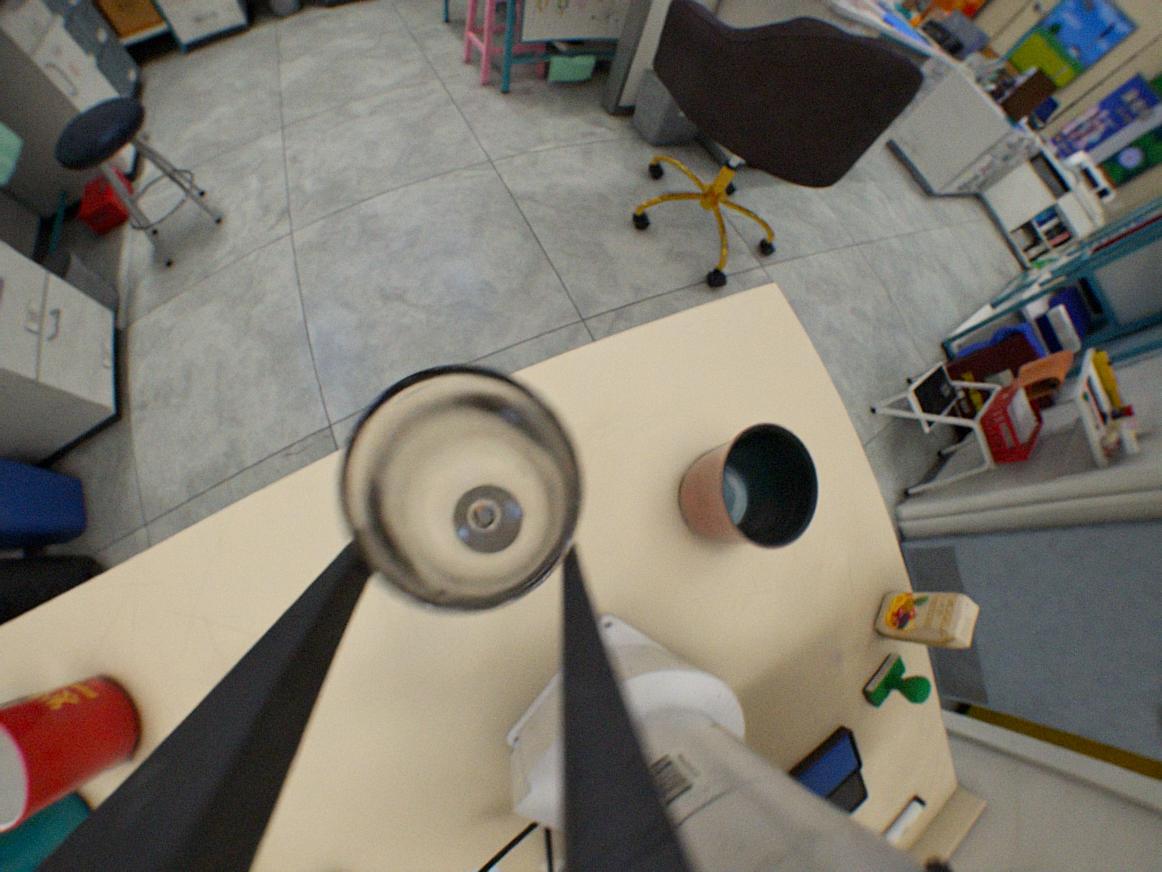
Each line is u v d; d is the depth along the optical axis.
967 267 1.971
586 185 1.382
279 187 1.174
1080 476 0.599
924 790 0.283
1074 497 0.616
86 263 0.935
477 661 0.262
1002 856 0.194
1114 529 0.506
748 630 0.300
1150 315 0.817
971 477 1.070
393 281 1.161
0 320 0.450
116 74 0.950
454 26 1.618
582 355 0.329
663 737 0.164
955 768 0.322
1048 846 0.173
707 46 0.652
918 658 0.322
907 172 2.127
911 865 0.054
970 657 0.988
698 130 1.549
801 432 0.351
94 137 0.544
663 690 0.208
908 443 1.397
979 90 1.405
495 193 1.305
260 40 1.399
